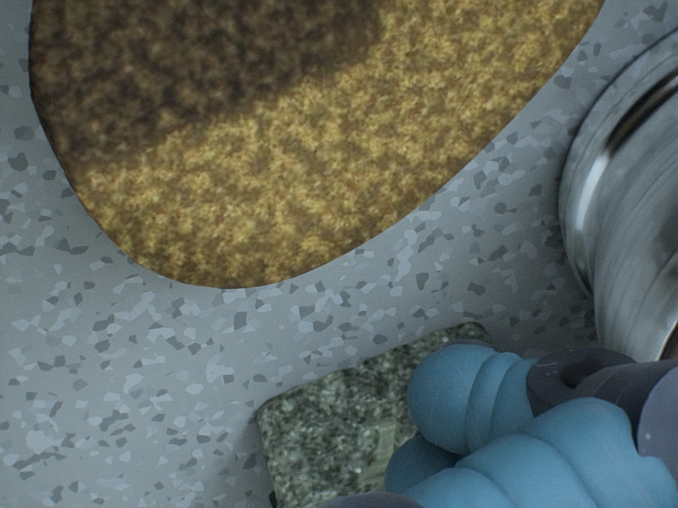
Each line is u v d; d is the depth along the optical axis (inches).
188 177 10.76
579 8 10.90
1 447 13.26
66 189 12.00
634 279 11.39
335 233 11.17
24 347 12.74
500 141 12.63
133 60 10.34
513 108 11.09
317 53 10.60
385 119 10.91
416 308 13.41
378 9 10.57
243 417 13.66
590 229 12.56
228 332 13.11
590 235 12.58
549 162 12.86
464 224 13.02
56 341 12.77
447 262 13.20
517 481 5.50
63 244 12.27
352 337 13.43
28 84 11.45
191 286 12.76
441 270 13.24
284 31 10.49
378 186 11.10
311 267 11.24
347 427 13.27
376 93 10.81
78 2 10.11
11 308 12.50
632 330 11.35
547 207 13.11
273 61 10.56
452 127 11.04
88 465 13.58
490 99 11.02
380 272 13.11
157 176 10.70
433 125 11.00
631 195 11.78
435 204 12.84
